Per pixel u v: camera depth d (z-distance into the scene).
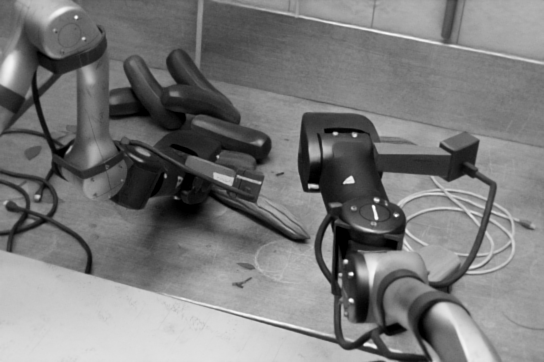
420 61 1.929
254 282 1.562
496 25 1.869
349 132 1.237
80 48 1.283
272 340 1.402
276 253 1.624
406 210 1.748
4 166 1.758
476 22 1.876
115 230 1.638
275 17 1.961
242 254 1.615
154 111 1.872
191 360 1.359
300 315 1.509
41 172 1.752
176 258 1.593
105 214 1.671
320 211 1.725
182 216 1.683
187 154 1.621
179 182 1.574
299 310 1.518
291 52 1.987
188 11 2.001
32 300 1.429
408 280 0.947
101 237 1.621
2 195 1.690
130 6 2.028
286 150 1.871
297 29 1.961
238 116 1.898
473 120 1.958
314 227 1.687
